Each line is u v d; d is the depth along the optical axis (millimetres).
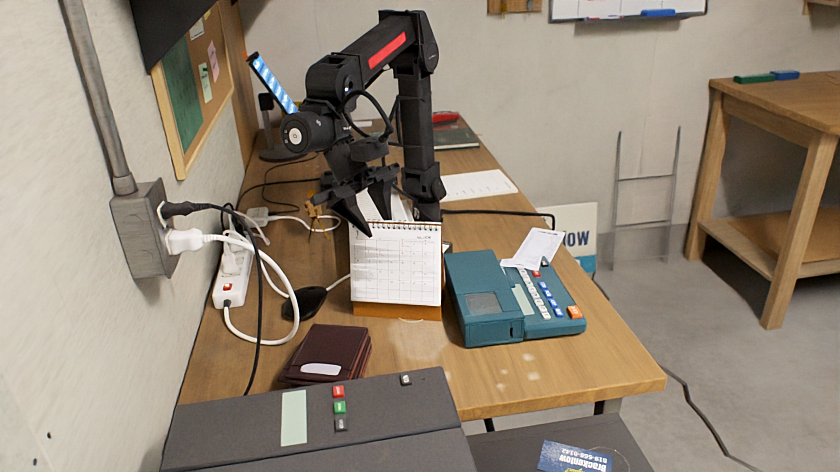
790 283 1973
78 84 626
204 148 1187
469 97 2097
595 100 2175
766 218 2377
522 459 743
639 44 2100
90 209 625
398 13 1032
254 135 1907
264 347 924
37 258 506
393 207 1209
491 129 2166
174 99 953
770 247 2166
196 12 828
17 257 475
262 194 1467
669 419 1717
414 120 1138
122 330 675
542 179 2296
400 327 956
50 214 537
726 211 2506
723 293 2282
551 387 815
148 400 730
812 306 2175
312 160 1683
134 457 664
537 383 824
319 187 1501
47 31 565
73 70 616
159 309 811
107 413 609
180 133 969
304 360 805
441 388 655
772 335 2036
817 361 1903
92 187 636
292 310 974
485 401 797
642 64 2137
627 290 2334
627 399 1799
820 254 2104
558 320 903
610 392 818
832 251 2119
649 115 2238
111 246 671
